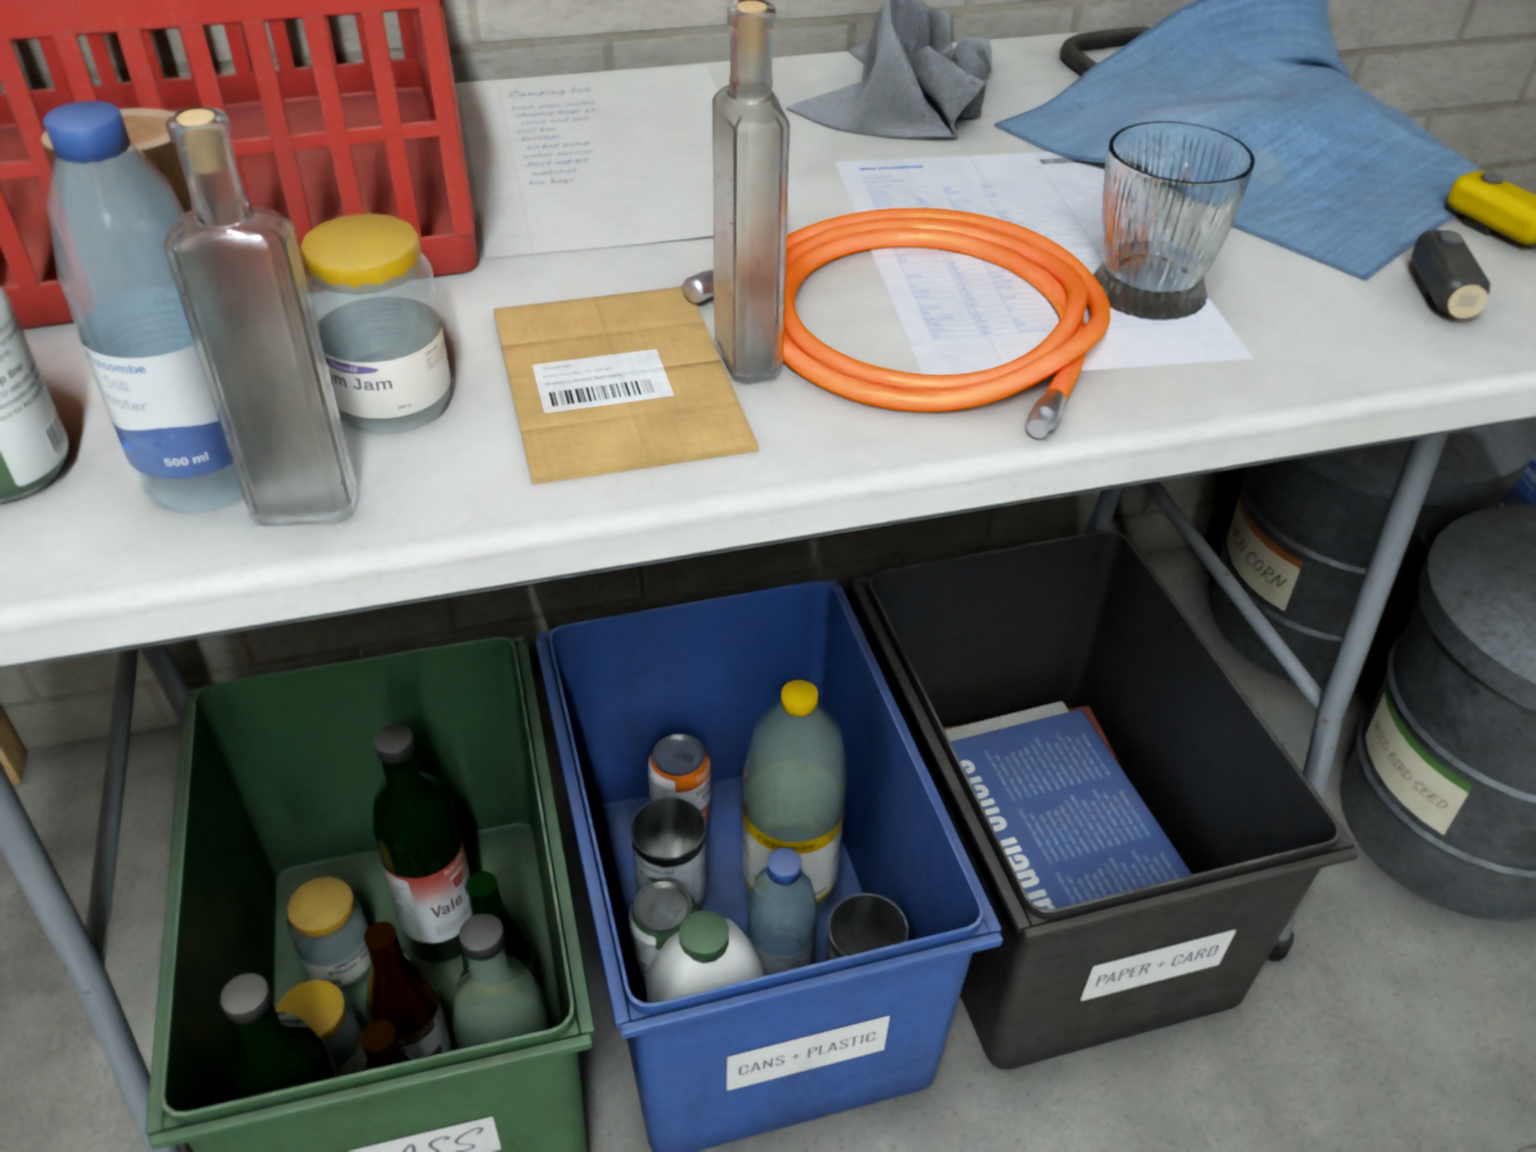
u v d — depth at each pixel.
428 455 0.731
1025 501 0.822
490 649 1.278
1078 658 1.534
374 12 0.753
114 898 1.372
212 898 1.140
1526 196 0.926
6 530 0.676
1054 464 0.756
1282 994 1.325
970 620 1.442
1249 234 0.945
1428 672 1.296
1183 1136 1.216
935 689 1.499
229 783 1.268
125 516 0.686
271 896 1.356
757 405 0.774
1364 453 1.413
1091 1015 1.223
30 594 0.642
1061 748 1.439
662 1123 1.135
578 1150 1.127
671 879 1.313
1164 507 1.410
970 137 1.053
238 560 0.664
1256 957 1.239
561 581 1.560
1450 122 1.471
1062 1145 1.207
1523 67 1.449
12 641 0.641
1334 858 1.123
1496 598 1.230
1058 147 1.037
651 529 0.706
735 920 1.367
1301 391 0.800
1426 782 1.335
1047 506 1.700
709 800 1.416
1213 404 0.787
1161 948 1.166
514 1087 1.017
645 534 0.705
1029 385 0.772
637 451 0.732
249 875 1.281
